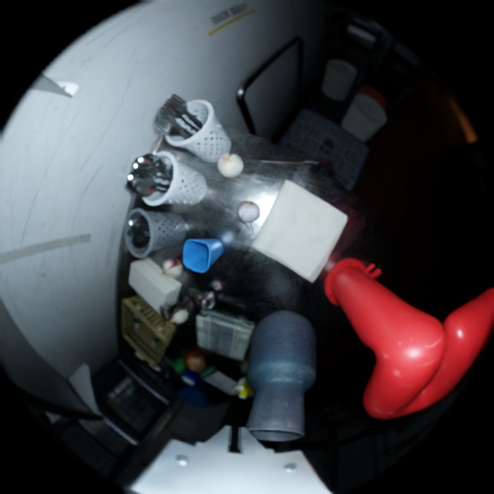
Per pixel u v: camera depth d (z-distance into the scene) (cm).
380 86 47.0
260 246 34.0
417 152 58.2
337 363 126.5
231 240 38.0
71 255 22.6
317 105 73.3
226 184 35.7
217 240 37.2
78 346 29.8
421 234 77.3
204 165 36.2
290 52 28.6
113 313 49.5
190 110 22.4
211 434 78.2
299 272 34.4
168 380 60.7
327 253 31.8
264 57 26.8
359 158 67.7
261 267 37.3
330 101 68.5
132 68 9.0
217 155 31.7
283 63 34.9
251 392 39.4
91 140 14.6
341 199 29.0
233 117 47.7
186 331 49.3
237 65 25.4
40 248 12.6
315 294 34.8
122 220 35.8
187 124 24.7
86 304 32.4
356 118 51.6
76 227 21.7
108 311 45.6
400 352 6.6
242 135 32.0
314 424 110.7
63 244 19.1
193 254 34.5
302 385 17.2
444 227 59.1
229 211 36.8
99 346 44.4
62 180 13.2
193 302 45.2
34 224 9.8
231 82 31.2
